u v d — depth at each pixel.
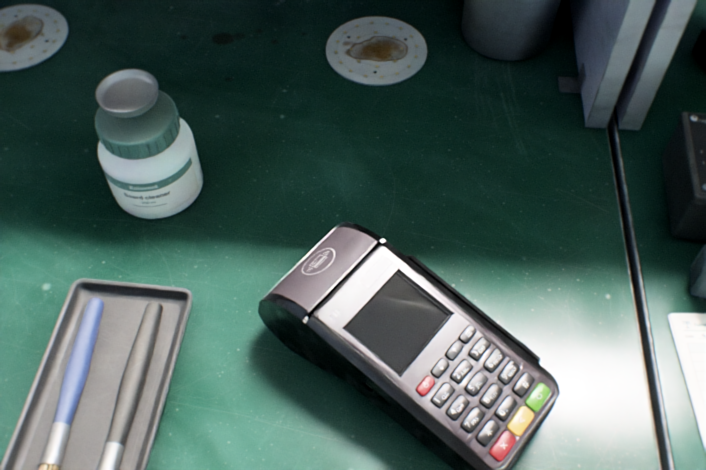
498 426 0.420
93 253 0.536
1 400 0.472
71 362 0.469
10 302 0.513
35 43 0.664
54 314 0.507
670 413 0.465
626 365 0.484
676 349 0.491
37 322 0.504
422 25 0.679
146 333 0.480
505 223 0.550
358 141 0.598
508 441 0.417
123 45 0.665
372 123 0.609
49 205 0.561
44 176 0.578
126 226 0.550
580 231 0.546
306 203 0.562
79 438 0.454
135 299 0.510
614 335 0.497
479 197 0.564
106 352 0.487
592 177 0.575
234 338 0.496
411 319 0.449
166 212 0.548
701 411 0.464
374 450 0.452
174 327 0.498
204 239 0.543
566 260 0.531
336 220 0.552
